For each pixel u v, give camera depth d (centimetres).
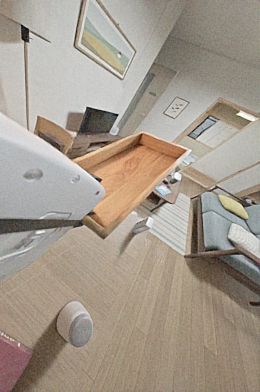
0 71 84.3
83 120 148.8
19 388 19.5
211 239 116.2
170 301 90.4
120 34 116.9
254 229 149.1
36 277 29.8
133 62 155.7
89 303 29.9
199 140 495.3
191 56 217.2
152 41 150.1
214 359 75.6
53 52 95.3
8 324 23.4
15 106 106.6
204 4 137.4
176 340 75.5
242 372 75.9
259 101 205.5
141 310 80.0
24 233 5.5
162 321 79.9
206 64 213.4
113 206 20.1
